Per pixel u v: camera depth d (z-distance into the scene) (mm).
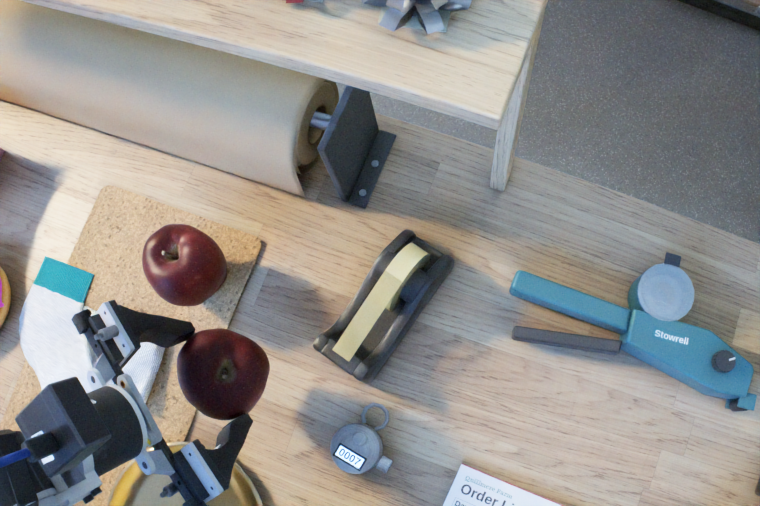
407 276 567
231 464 455
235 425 479
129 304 626
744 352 621
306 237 645
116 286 630
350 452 574
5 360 616
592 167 1626
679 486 592
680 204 1606
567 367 618
